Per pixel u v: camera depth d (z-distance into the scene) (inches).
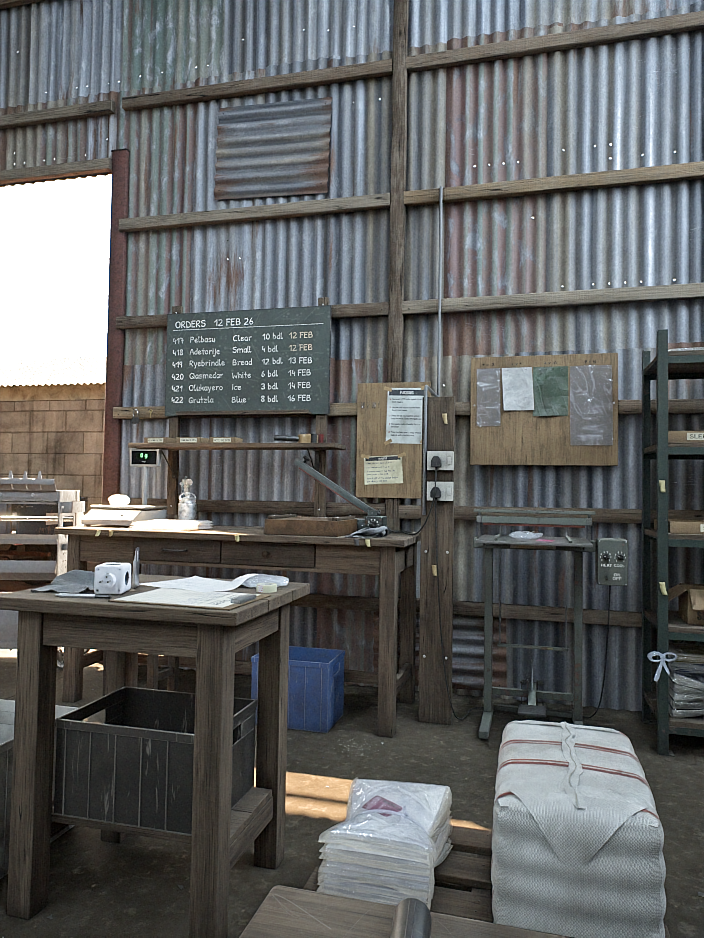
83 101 170.27
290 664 118.90
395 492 142.97
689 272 133.37
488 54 142.26
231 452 156.24
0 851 72.14
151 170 164.31
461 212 145.00
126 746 66.62
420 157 147.55
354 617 147.14
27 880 65.65
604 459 132.67
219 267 159.01
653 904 49.94
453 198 142.95
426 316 146.08
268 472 153.70
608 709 132.52
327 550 119.52
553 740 65.35
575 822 51.50
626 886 50.26
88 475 290.09
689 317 132.98
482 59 143.33
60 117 169.09
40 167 169.76
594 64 139.29
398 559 120.52
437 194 143.83
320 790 94.53
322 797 92.39
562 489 137.37
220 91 157.89
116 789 66.70
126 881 72.07
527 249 140.99
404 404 143.23
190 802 64.65
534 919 51.89
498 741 114.35
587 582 135.13
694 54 134.27
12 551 280.40
